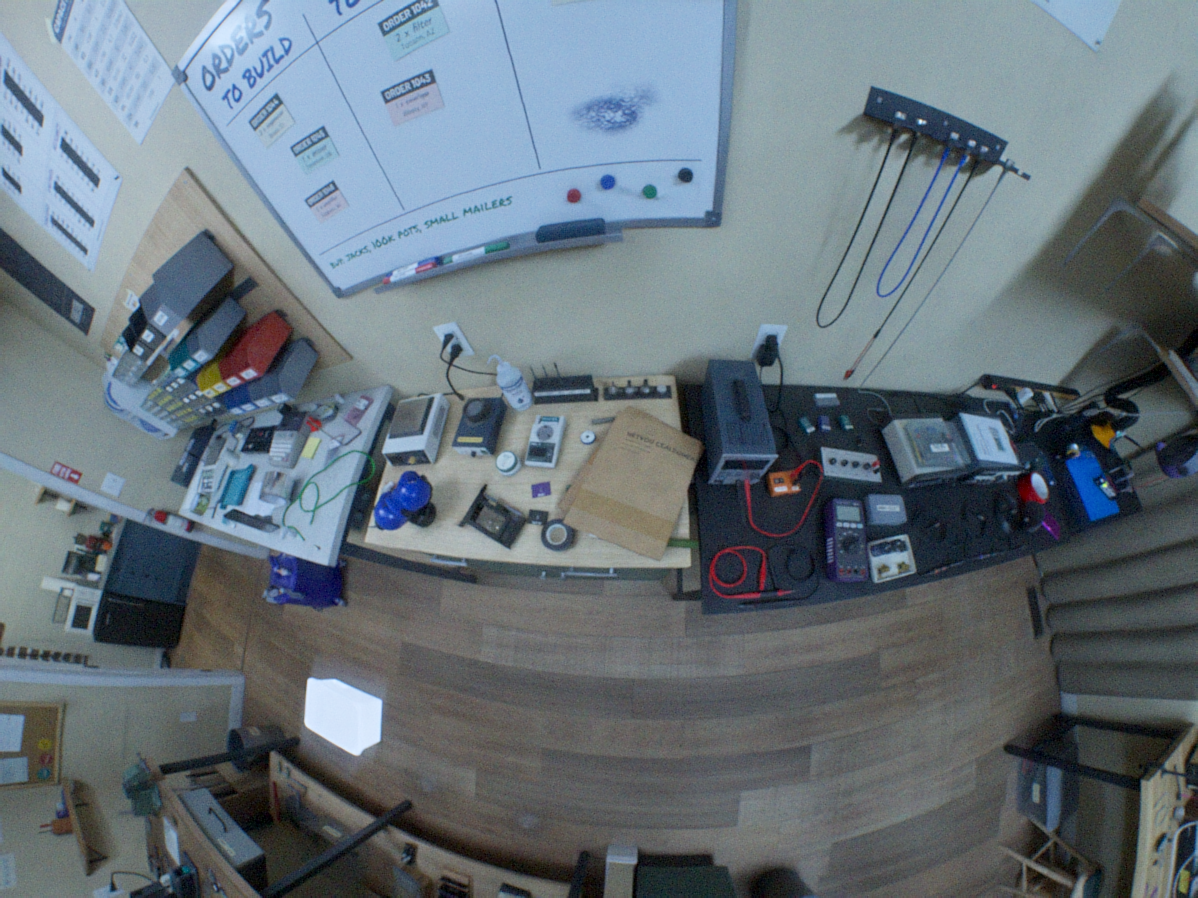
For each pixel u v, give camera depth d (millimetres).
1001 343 450
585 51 201
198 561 1743
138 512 746
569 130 300
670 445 674
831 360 676
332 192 327
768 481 646
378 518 569
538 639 1266
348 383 849
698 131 287
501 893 527
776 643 1103
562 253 505
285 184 286
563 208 416
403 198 370
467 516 659
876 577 507
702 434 736
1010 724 525
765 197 365
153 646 1056
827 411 714
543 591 1369
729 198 380
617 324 661
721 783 848
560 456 717
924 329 509
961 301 406
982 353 504
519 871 703
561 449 725
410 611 1382
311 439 807
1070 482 454
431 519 675
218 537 1276
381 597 1432
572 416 764
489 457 744
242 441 933
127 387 567
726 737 949
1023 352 439
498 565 970
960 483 545
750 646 1120
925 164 223
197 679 865
